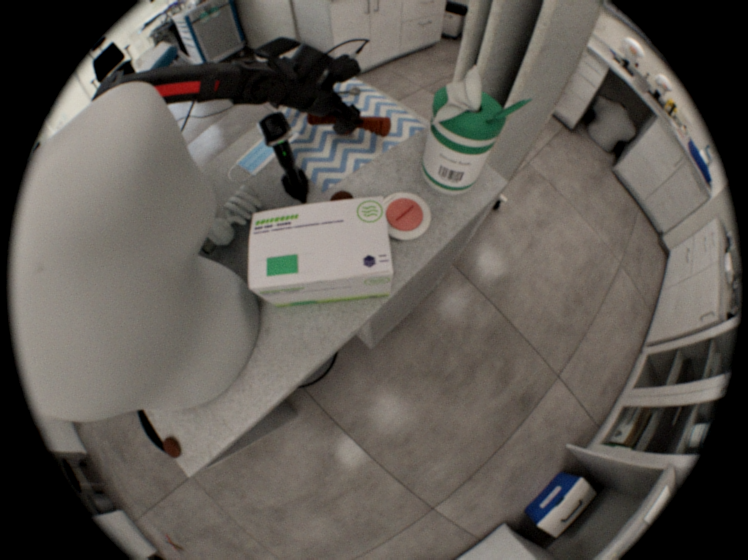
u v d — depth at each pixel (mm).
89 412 144
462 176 483
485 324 1379
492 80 526
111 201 120
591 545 594
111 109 90
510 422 1246
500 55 445
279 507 1127
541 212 1546
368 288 435
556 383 1288
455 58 1975
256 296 498
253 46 1967
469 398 1286
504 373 1313
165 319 224
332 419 1268
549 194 1583
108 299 147
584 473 1117
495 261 1464
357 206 399
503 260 1465
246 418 441
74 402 119
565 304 1399
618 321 1363
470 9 332
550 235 1507
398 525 1106
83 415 138
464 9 1681
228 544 1012
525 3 285
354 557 1037
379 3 1224
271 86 330
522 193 1579
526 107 566
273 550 1030
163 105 131
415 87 1827
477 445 1221
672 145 868
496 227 1516
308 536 1077
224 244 503
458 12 1704
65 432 859
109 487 986
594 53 936
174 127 152
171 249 211
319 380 1316
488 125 368
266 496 1143
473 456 1206
